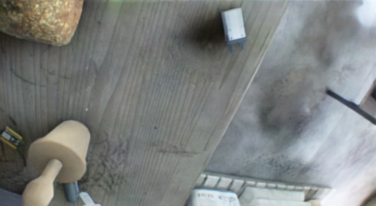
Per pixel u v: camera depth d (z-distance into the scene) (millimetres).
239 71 334
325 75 1345
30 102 319
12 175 398
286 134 1572
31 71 294
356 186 2247
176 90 339
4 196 391
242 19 275
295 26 1153
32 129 345
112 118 352
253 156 1647
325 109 1499
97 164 400
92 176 416
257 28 302
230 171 1704
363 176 2153
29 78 299
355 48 1263
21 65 287
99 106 338
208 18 288
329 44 1231
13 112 324
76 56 293
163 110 355
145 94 336
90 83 316
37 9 191
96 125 355
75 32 276
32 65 290
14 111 324
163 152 401
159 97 342
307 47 1227
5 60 279
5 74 290
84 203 460
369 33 1214
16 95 310
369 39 1237
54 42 235
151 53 304
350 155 1862
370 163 2033
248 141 1557
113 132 366
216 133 392
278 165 1749
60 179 298
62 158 278
